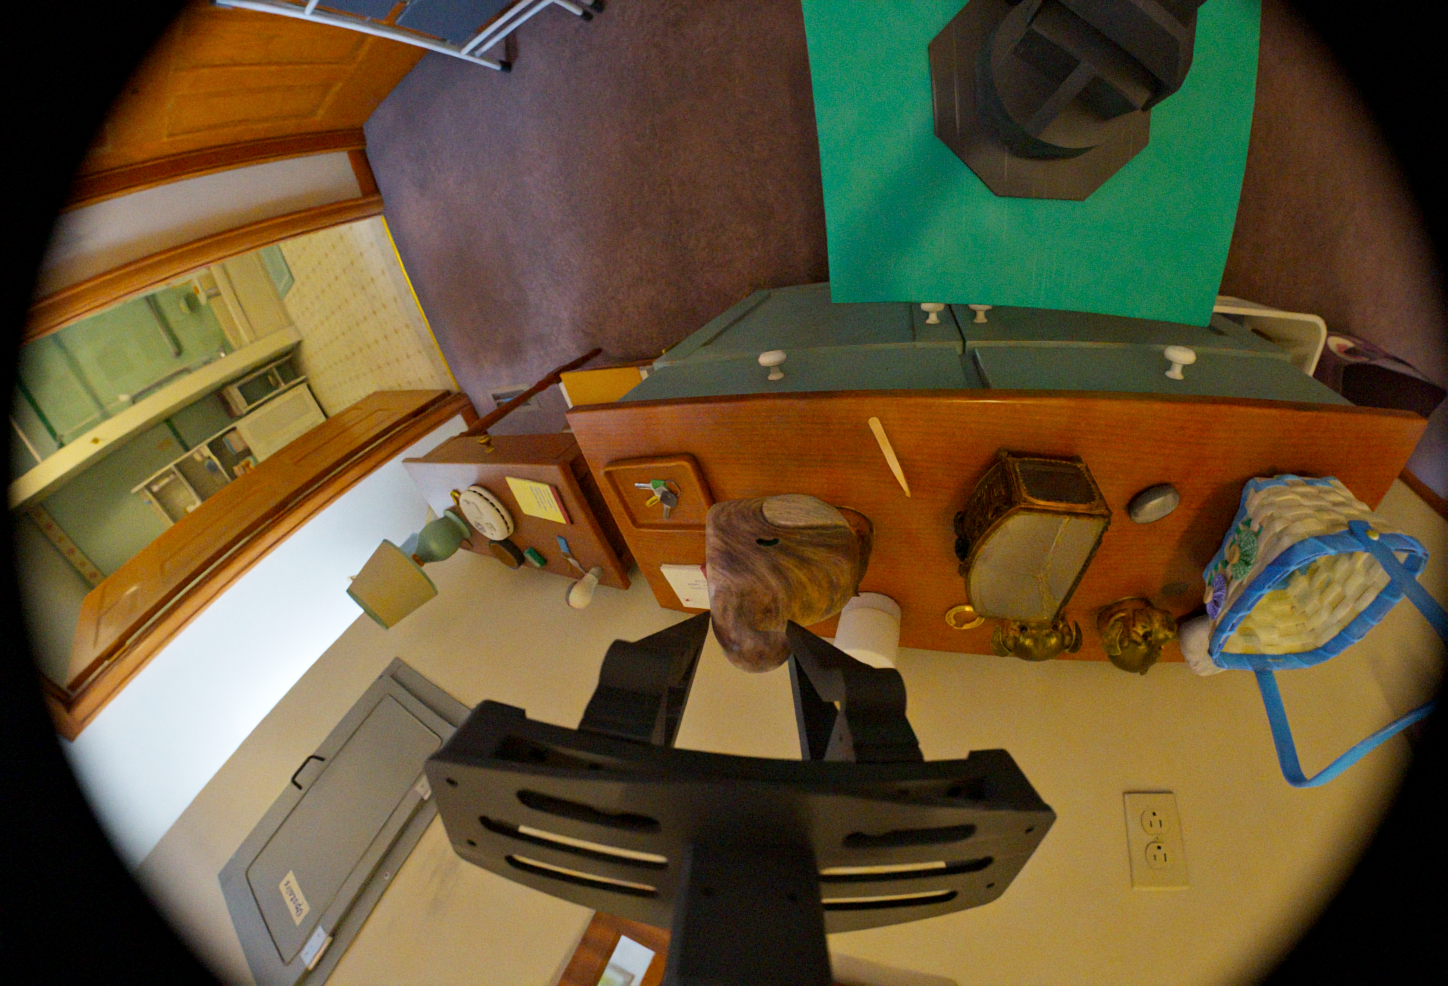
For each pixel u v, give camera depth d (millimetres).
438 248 1381
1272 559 187
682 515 524
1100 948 203
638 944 302
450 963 273
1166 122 210
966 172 313
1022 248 334
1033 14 146
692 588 613
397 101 1009
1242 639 249
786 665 599
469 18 608
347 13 528
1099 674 445
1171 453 268
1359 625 156
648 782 66
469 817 70
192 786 640
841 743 102
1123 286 311
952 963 242
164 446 1724
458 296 1502
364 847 379
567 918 333
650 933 308
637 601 772
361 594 642
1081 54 148
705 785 66
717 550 190
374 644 775
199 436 1978
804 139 838
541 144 1018
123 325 1342
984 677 502
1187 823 257
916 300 406
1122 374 333
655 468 489
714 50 752
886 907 73
